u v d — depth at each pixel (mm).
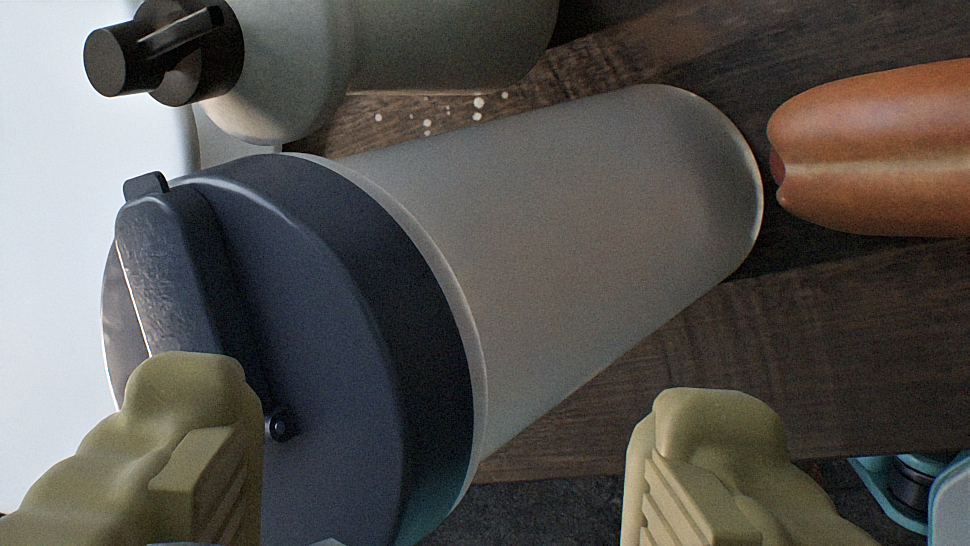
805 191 350
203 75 330
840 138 339
